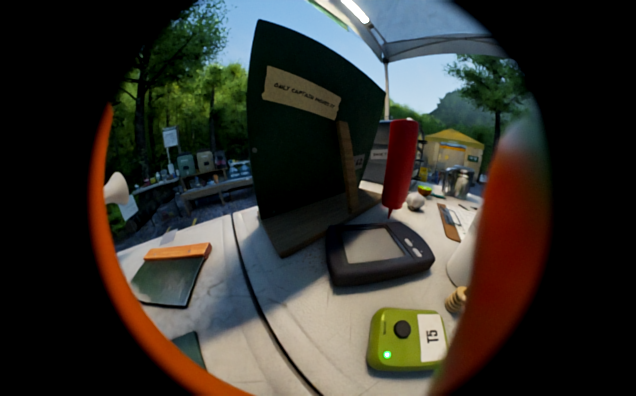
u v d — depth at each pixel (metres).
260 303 0.096
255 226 0.228
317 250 0.172
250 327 0.070
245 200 2.262
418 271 0.115
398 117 13.046
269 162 0.181
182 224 1.289
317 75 0.144
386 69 0.722
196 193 1.594
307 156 0.222
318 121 0.195
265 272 0.133
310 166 0.240
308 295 0.108
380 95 0.251
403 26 0.357
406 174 0.185
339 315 0.088
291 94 0.142
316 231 0.195
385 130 0.443
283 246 0.161
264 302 0.097
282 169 0.203
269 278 0.125
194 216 1.565
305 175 0.244
